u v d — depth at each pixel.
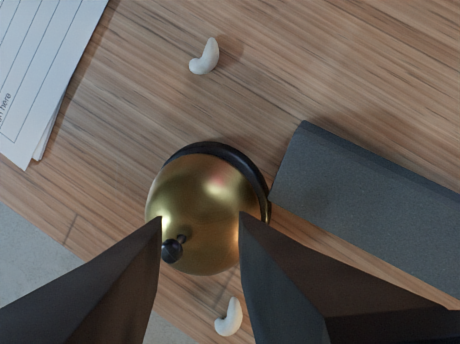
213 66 0.325
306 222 0.326
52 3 0.355
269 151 0.328
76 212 0.370
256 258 0.120
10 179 0.383
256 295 0.120
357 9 0.306
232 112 0.333
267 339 0.111
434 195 0.284
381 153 0.310
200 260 0.293
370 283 0.093
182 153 0.331
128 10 0.346
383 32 0.303
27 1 0.360
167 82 0.343
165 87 0.344
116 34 0.350
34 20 0.360
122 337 0.102
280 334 0.101
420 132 0.303
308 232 0.326
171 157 0.334
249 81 0.328
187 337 1.447
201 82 0.336
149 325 1.477
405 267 0.286
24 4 0.361
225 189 0.299
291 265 0.103
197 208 0.292
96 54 0.355
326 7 0.311
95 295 0.089
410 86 0.302
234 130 0.333
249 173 0.320
